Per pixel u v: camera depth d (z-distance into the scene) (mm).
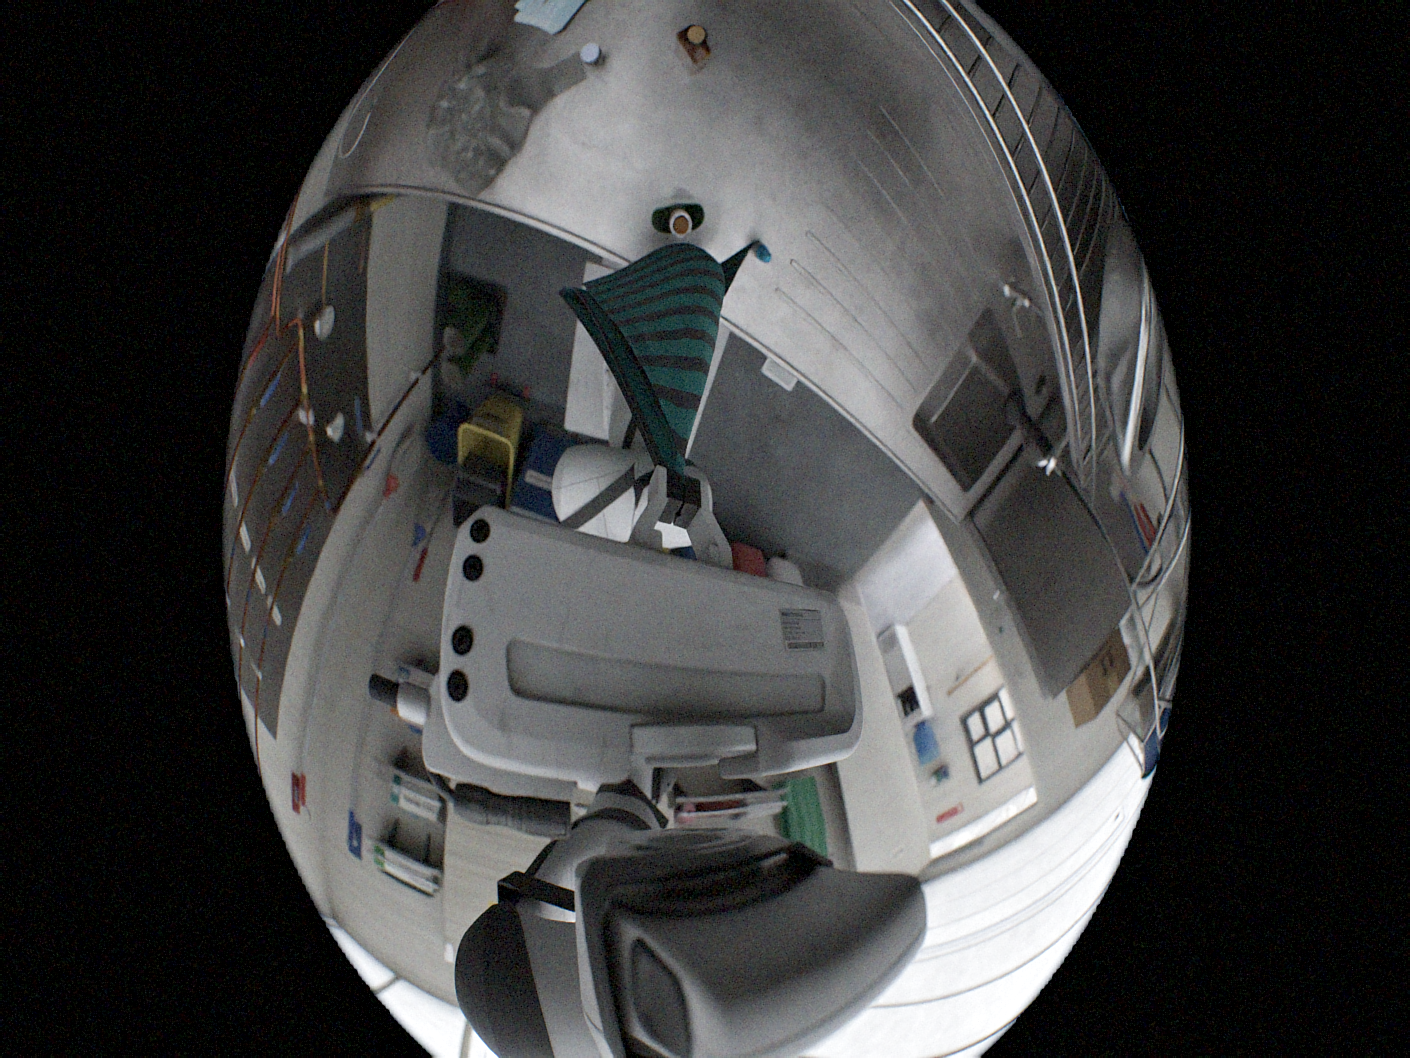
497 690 89
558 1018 77
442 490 1319
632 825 305
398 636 966
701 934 52
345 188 199
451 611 90
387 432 944
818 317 606
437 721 83
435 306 1058
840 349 648
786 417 1812
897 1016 395
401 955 328
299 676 411
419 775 781
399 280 717
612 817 309
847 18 239
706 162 424
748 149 414
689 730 102
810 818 1433
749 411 1767
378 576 1003
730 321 600
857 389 713
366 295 551
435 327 1123
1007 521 905
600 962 51
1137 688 246
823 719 141
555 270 1204
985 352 864
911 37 73
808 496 2196
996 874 856
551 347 1409
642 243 495
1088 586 563
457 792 77
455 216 917
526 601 105
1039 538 773
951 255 510
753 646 142
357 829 487
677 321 257
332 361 475
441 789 76
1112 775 439
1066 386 215
